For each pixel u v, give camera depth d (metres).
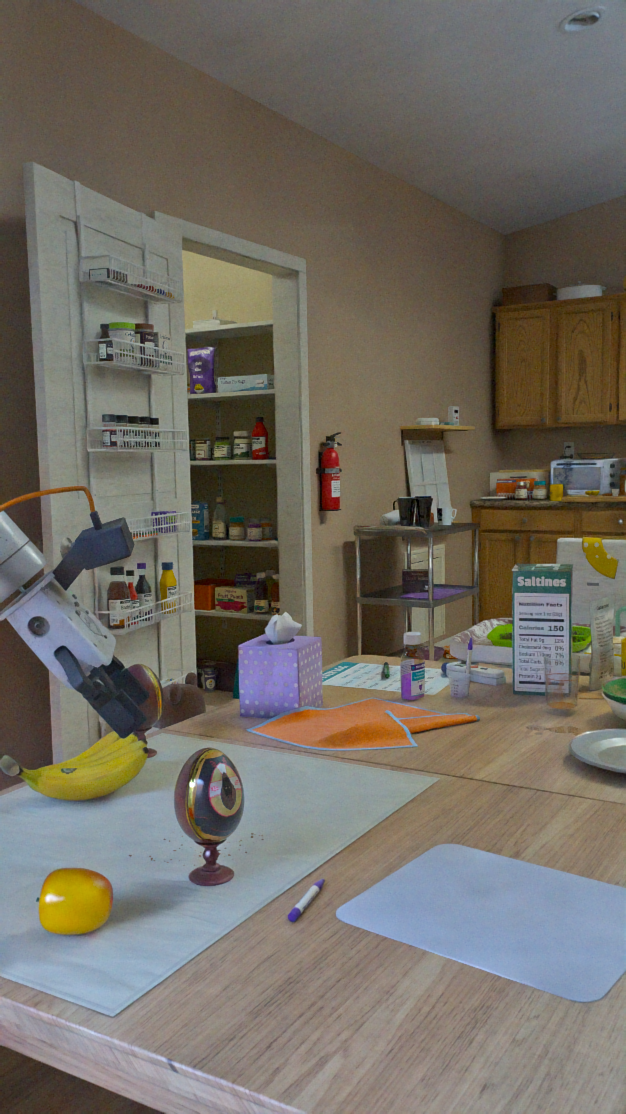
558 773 1.365
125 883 1.035
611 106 4.744
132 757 1.285
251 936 0.916
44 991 0.829
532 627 1.794
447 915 0.948
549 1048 0.738
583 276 6.340
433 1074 0.709
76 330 2.910
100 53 3.271
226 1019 0.783
